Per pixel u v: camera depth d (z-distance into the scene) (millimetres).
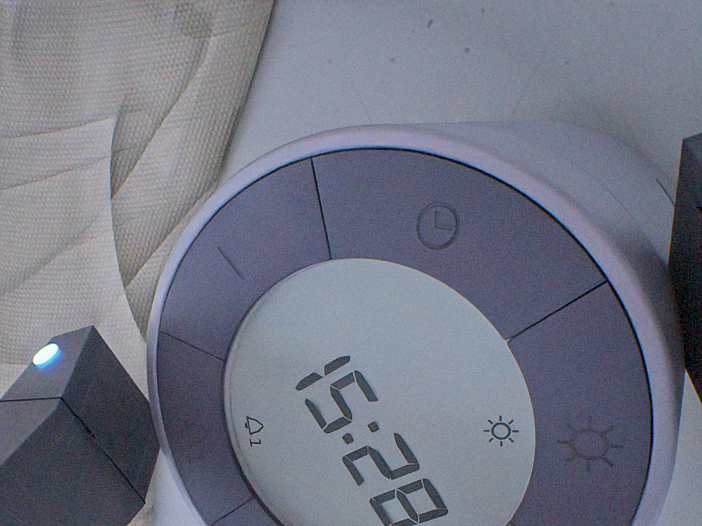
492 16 130
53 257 156
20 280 159
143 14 141
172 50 141
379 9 133
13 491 89
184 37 140
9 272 159
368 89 137
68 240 154
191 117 143
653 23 125
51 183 152
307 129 140
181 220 148
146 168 147
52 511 95
